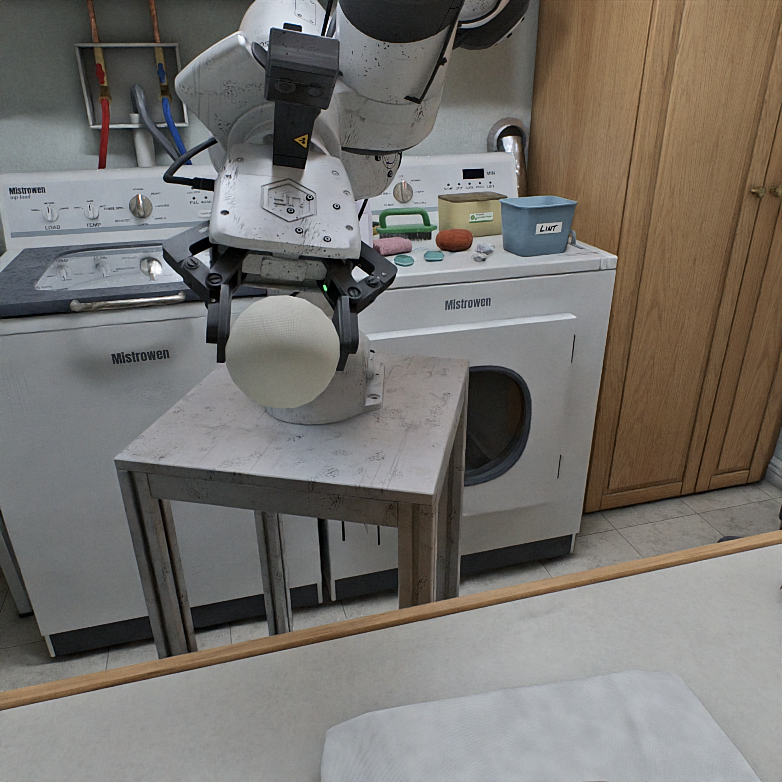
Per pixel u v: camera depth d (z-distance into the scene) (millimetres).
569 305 1579
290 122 437
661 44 1576
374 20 475
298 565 1690
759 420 2205
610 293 1596
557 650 503
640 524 2123
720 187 1785
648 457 2133
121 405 1390
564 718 416
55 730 446
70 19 1740
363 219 1453
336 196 459
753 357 2073
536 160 2171
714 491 2287
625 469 2128
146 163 1875
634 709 419
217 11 1819
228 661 500
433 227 1719
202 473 767
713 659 493
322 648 508
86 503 1462
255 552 1637
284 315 375
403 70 507
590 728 408
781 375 2134
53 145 1849
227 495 775
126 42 1793
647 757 390
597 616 534
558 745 399
